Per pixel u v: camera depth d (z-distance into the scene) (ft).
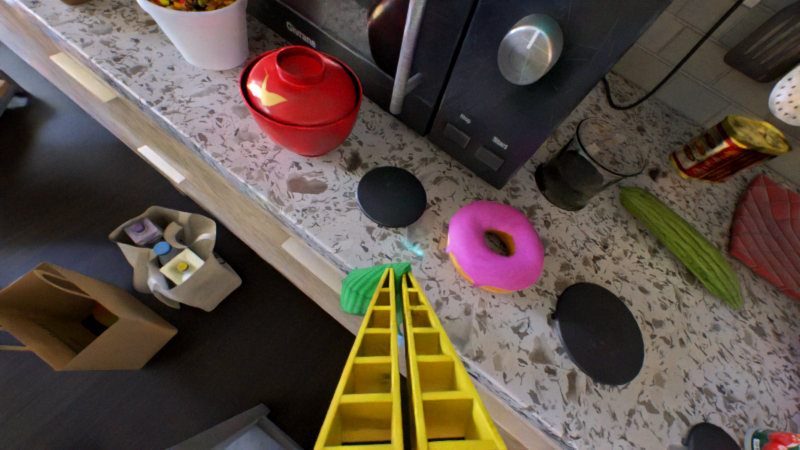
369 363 0.331
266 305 3.491
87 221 3.478
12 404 2.660
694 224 1.328
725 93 1.583
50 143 3.798
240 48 1.107
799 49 1.342
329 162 1.044
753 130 1.305
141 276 2.921
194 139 0.967
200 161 1.571
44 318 2.660
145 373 2.963
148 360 3.005
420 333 0.383
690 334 1.049
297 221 0.916
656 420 0.880
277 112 0.785
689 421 0.902
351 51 1.043
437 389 0.359
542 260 0.909
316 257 1.522
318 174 1.011
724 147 1.289
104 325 3.066
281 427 3.006
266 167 0.979
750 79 1.495
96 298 2.400
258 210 1.571
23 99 3.987
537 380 0.857
